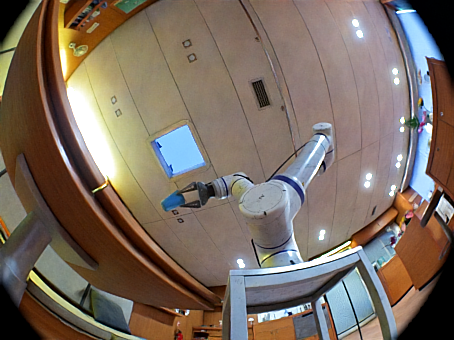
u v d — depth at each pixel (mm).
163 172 1702
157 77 1286
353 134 1424
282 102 1299
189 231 2113
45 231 183
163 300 300
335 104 1306
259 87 1331
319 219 1994
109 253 202
